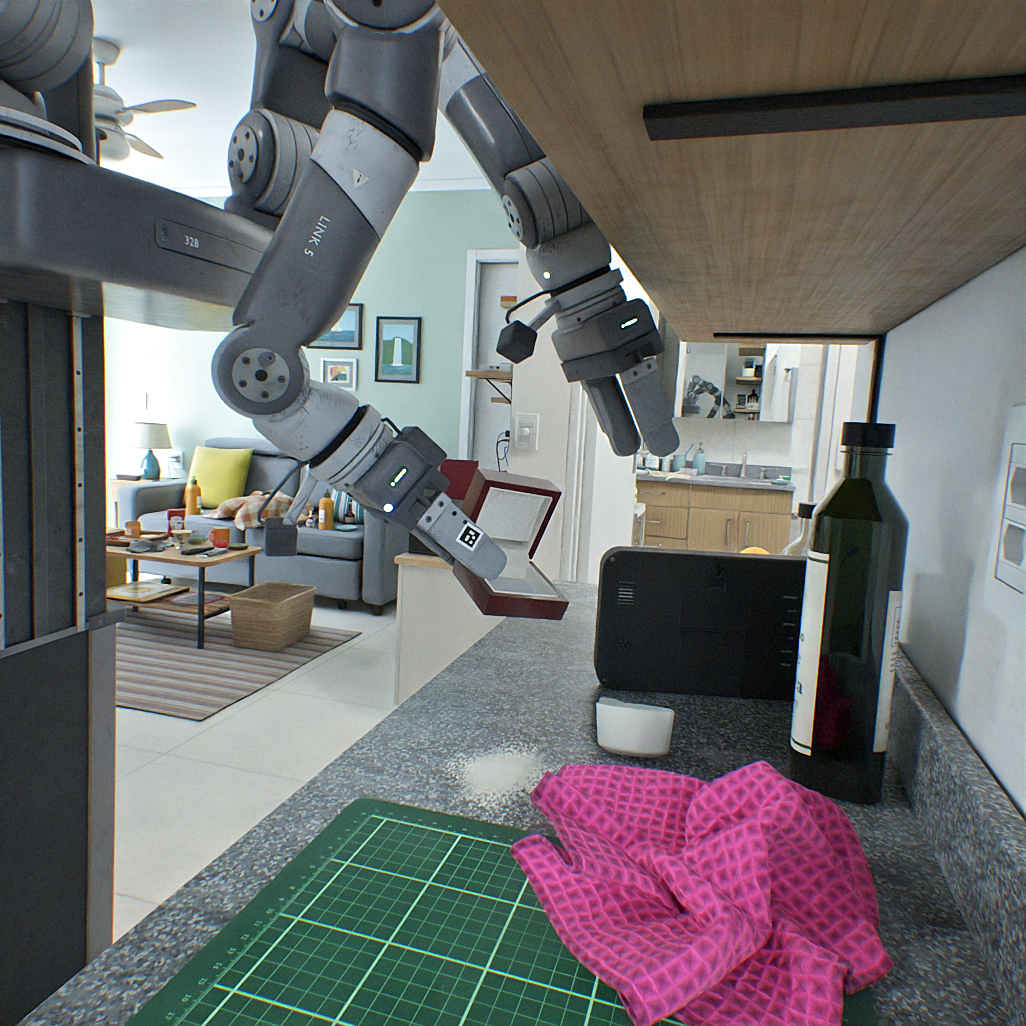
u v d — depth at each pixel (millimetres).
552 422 2541
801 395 4254
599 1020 336
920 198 385
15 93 556
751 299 713
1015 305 488
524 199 614
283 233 521
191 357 5399
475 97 653
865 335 939
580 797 465
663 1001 329
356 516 4560
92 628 867
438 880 426
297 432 542
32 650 795
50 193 520
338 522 4637
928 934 411
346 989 346
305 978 351
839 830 451
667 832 484
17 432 763
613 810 467
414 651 2794
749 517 3971
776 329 927
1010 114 270
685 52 244
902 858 481
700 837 440
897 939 405
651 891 396
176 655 3430
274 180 836
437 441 4919
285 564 4317
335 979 351
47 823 834
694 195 395
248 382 523
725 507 4002
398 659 2818
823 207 407
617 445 715
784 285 635
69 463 826
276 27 812
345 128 506
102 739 900
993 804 409
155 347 5478
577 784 524
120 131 3222
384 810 495
